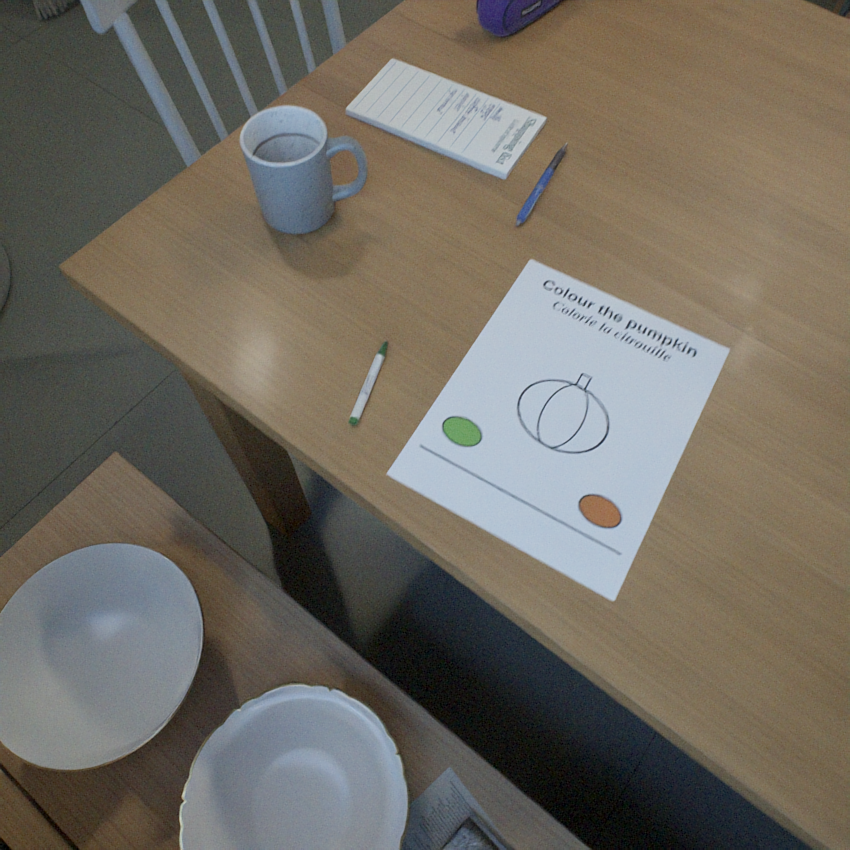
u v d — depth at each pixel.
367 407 0.640
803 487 0.608
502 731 1.206
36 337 1.571
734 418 0.639
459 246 0.730
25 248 1.690
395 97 0.823
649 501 0.599
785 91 0.848
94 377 1.525
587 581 0.567
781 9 0.924
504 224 0.744
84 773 0.767
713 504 0.600
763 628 0.552
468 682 1.243
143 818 0.748
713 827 1.143
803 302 0.701
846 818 0.492
